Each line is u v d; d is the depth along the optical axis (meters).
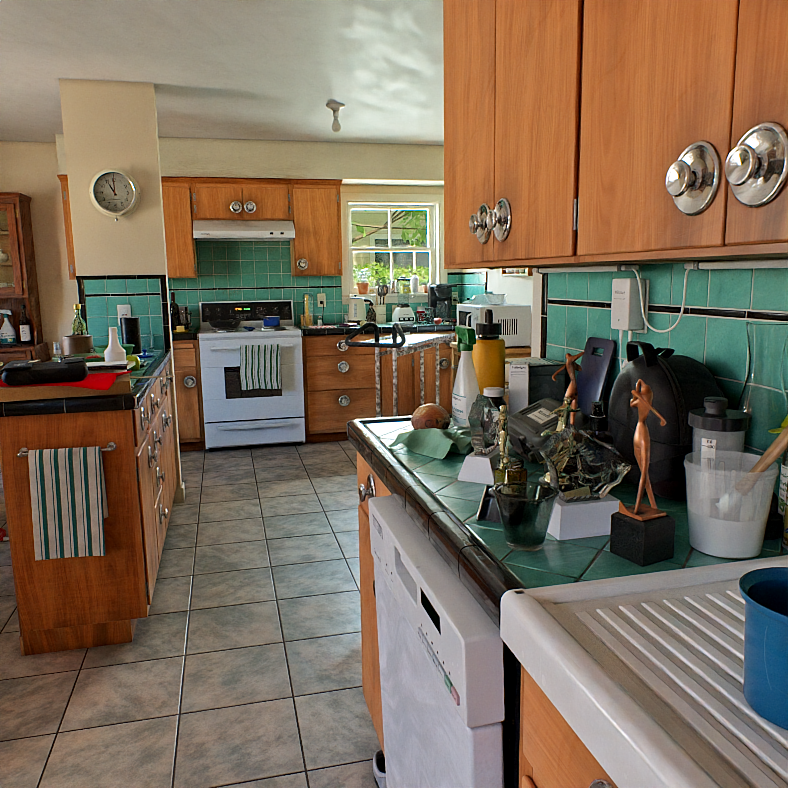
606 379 1.606
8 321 5.288
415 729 1.205
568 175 1.171
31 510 2.378
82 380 2.372
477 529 1.080
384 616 1.394
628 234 1.009
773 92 0.733
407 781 1.315
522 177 1.347
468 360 1.771
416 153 5.597
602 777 0.665
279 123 4.751
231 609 2.776
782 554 0.969
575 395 1.321
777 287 1.129
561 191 1.198
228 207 5.341
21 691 2.237
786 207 0.725
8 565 3.243
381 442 1.657
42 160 5.262
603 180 1.066
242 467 4.873
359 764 1.879
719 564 0.912
